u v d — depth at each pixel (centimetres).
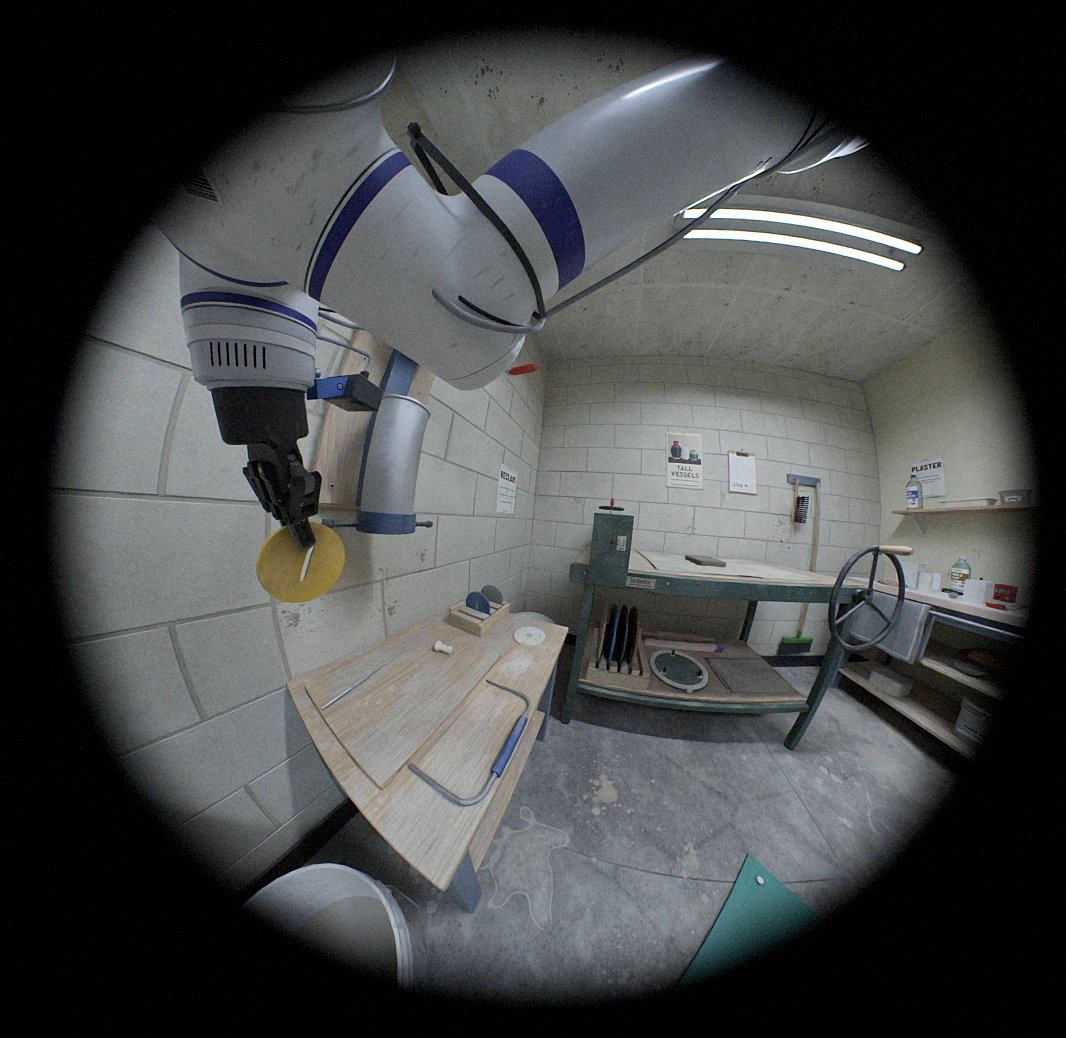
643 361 125.2
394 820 8.3
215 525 12.4
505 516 109.4
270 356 6.4
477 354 12.0
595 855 18.9
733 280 50.9
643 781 39.1
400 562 49.3
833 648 33.6
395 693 26.0
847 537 68.4
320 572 16.8
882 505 54.6
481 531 88.4
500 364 13.6
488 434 85.5
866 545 60.8
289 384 8.7
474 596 61.5
